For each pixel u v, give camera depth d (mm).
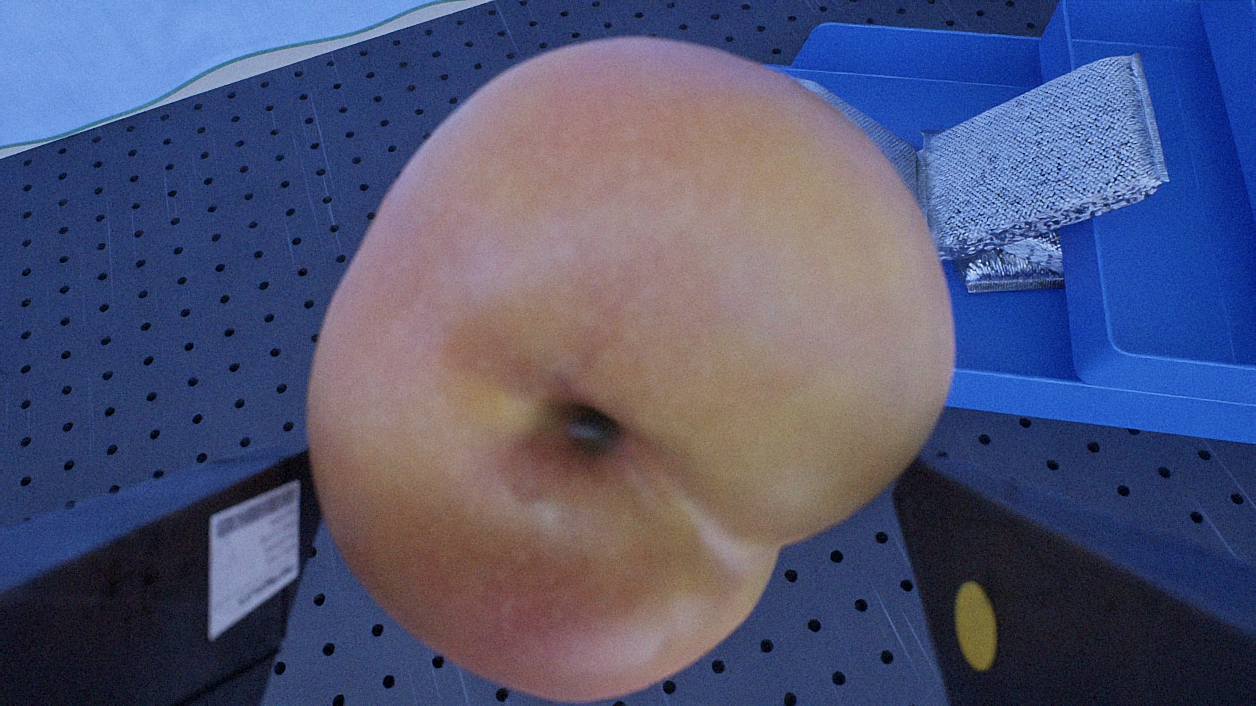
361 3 547
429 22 568
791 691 348
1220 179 406
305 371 439
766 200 73
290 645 371
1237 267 381
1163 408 367
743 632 361
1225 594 56
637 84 77
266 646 91
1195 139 419
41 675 54
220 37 541
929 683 346
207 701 78
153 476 416
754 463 79
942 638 96
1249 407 352
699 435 79
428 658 364
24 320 468
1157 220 397
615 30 551
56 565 56
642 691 352
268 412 429
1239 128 373
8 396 444
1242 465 382
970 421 402
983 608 85
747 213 73
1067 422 398
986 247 391
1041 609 74
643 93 76
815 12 548
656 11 558
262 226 490
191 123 536
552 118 77
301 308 459
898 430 84
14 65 484
